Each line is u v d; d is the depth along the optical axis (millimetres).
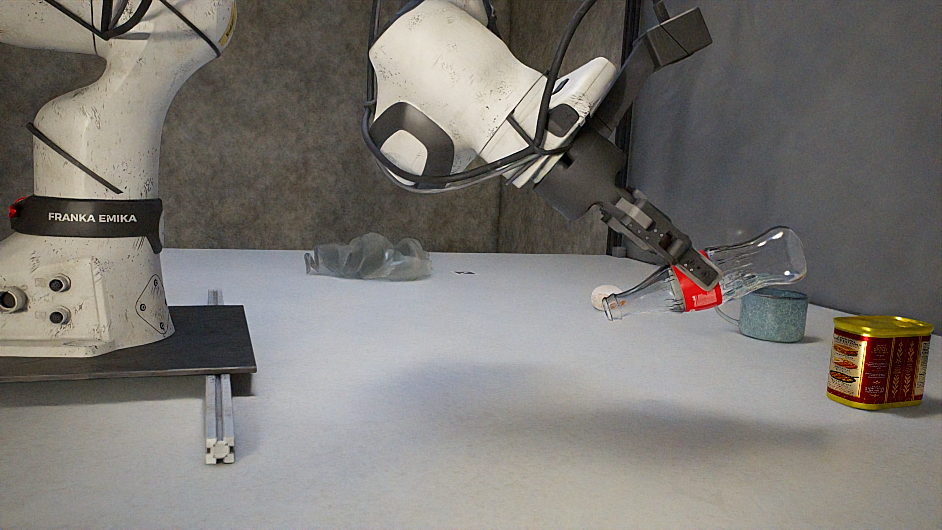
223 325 823
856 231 1301
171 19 696
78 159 681
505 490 501
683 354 921
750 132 1562
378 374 759
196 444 550
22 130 2434
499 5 2929
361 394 691
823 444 626
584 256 1966
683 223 1764
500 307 1168
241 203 2699
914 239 1202
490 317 1084
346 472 515
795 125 1439
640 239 624
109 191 694
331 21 2720
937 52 1167
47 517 430
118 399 639
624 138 1982
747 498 510
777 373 854
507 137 605
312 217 2793
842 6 1328
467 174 604
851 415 711
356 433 591
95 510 441
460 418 640
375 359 816
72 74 2461
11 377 604
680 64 1805
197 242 2666
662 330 1061
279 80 2686
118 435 559
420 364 806
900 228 1227
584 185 612
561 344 938
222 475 499
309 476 506
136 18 590
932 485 551
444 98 606
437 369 790
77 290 684
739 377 827
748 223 1572
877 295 1267
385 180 2869
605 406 696
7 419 578
